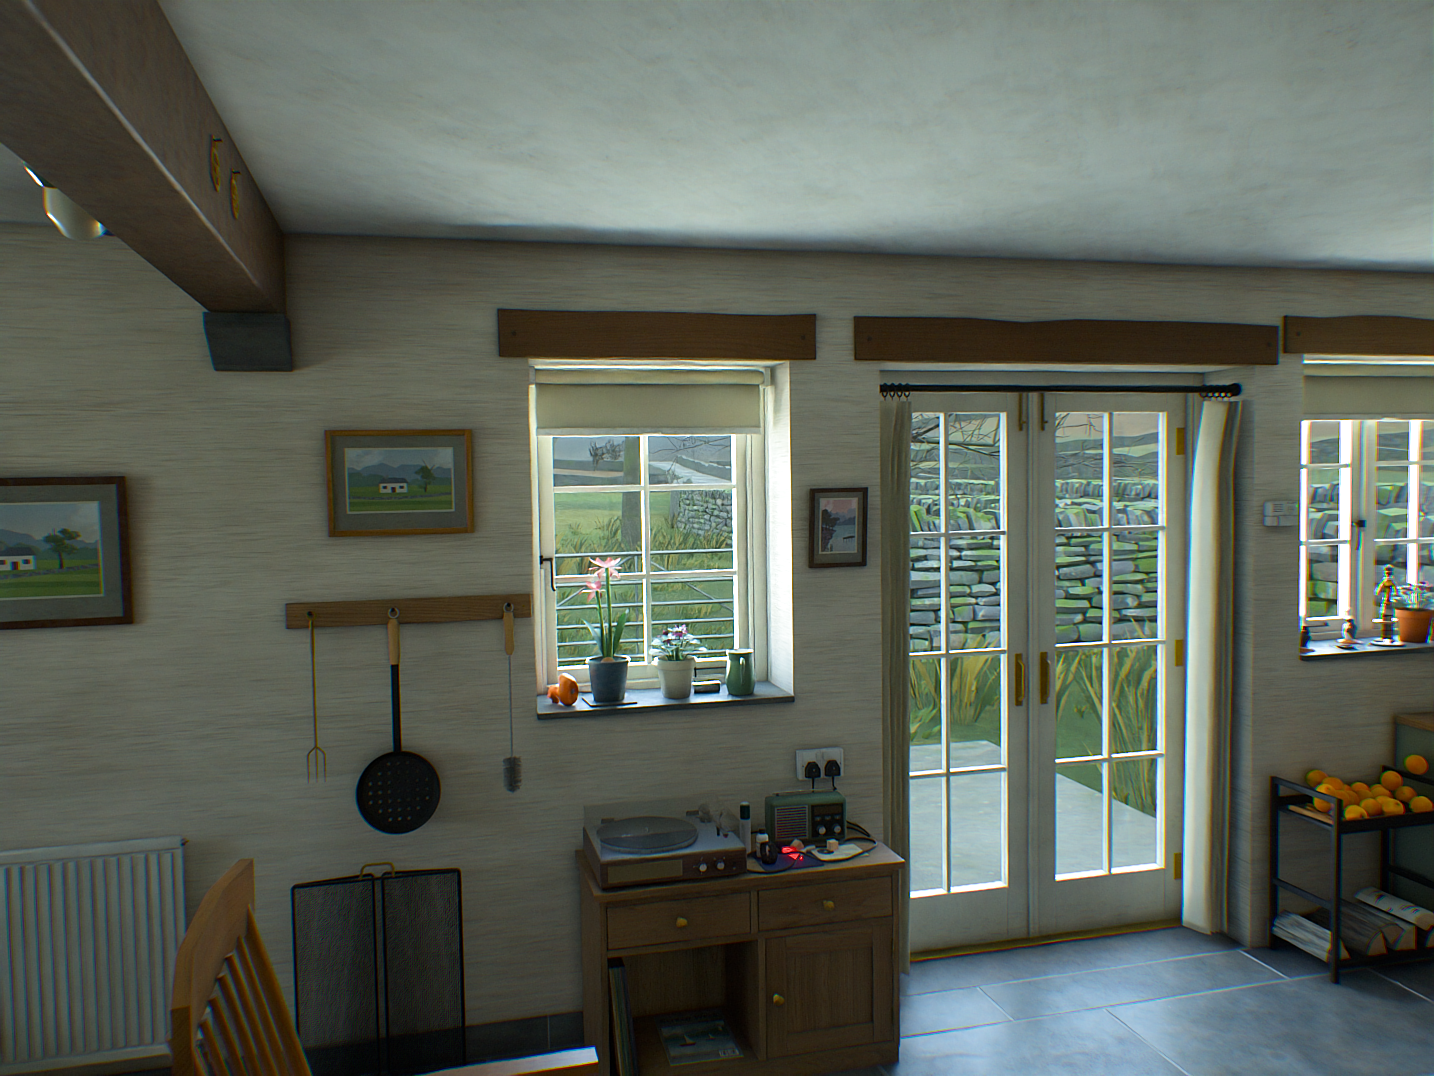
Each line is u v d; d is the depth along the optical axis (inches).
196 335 121.23
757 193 109.06
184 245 83.42
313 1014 125.10
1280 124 89.68
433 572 128.58
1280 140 94.11
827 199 111.92
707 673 148.80
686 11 65.90
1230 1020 138.26
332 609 125.35
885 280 140.65
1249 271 153.81
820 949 126.49
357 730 127.30
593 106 82.57
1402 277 160.18
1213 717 158.12
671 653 140.43
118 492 118.87
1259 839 158.54
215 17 65.65
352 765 127.34
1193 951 158.04
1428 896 158.44
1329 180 107.67
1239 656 159.28
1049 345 146.05
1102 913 165.56
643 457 145.55
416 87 77.95
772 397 144.76
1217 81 79.40
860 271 139.77
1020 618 159.95
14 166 95.65
